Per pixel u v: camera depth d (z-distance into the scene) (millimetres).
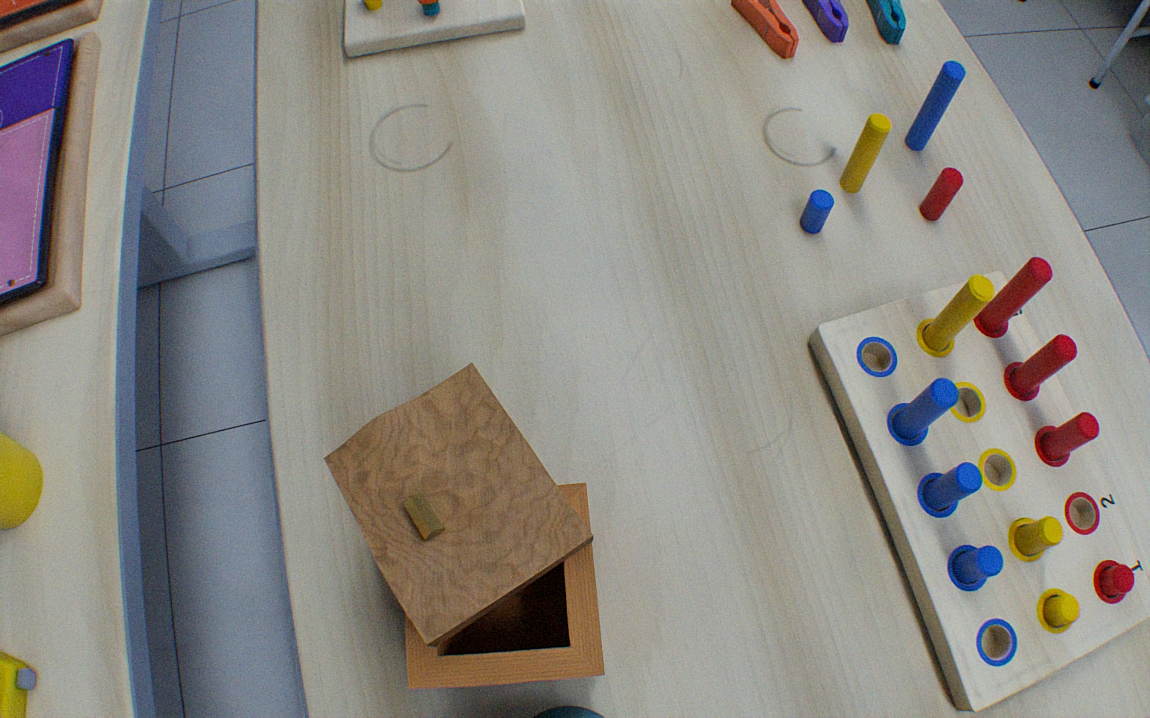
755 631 460
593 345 538
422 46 658
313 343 540
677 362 533
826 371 518
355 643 457
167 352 1350
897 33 649
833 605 465
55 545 419
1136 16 1433
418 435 397
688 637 459
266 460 1267
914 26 675
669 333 542
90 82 563
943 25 677
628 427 514
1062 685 438
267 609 1165
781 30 648
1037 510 460
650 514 491
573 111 624
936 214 573
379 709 441
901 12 652
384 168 602
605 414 518
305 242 575
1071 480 468
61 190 506
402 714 440
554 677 358
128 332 493
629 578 474
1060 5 1761
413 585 352
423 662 360
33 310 468
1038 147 1548
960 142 616
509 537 371
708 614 465
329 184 597
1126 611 430
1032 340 510
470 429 400
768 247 570
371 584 472
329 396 524
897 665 449
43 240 475
